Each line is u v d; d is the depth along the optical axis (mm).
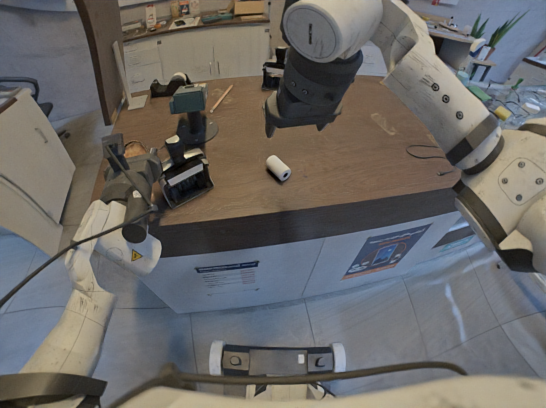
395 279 1445
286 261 938
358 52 286
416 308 1328
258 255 860
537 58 2336
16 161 1091
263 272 982
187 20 1730
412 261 1302
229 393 908
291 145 744
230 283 1015
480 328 1211
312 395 443
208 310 1287
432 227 995
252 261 889
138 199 342
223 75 2035
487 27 2289
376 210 736
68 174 1613
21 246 1378
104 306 280
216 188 641
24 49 1721
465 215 225
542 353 1134
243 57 1943
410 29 221
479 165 225
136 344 1132
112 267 1388
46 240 1290
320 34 212
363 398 55
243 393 914
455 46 2225
